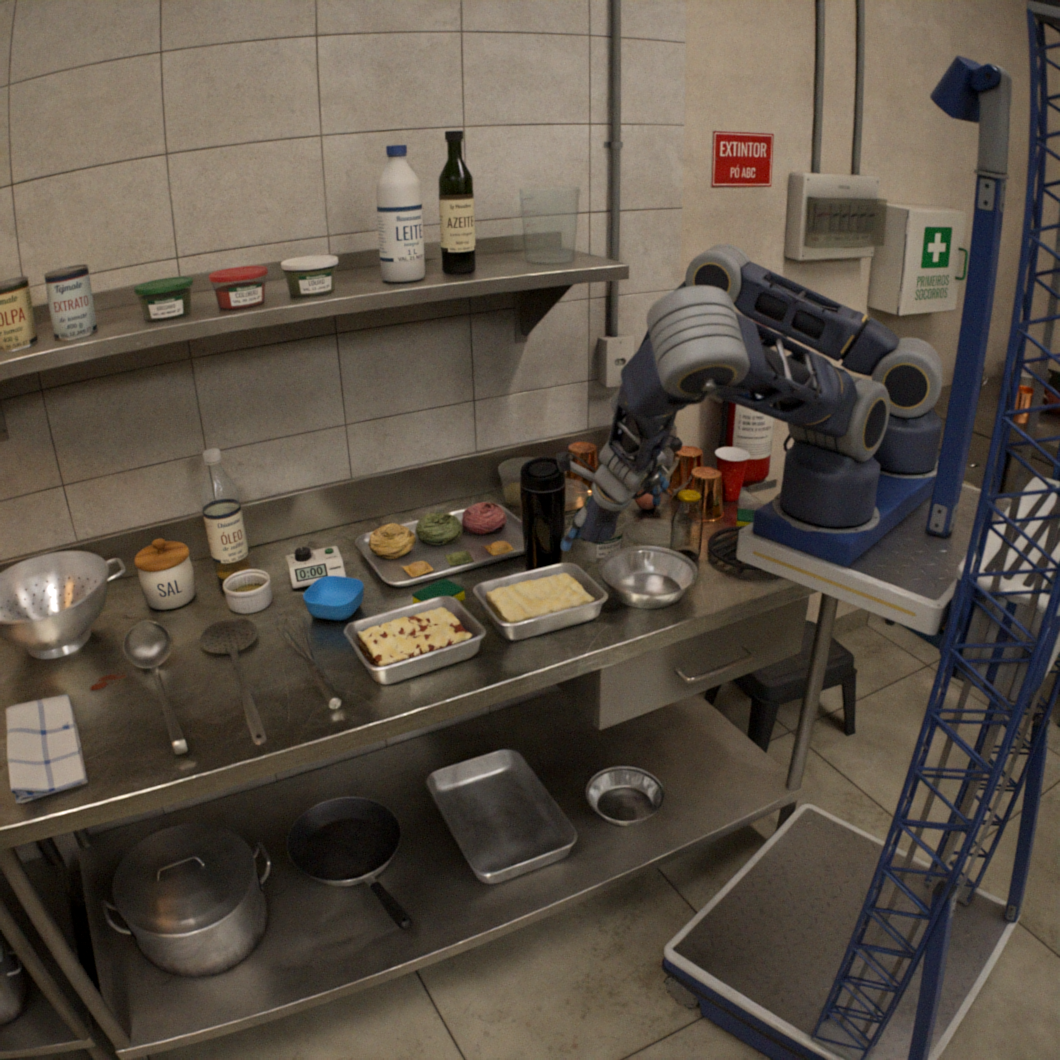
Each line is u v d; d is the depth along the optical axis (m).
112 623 1.527
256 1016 1.470
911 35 2.081
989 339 2.781
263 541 1.802
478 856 1.859
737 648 1.639
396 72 1.539
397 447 1.889
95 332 1.286
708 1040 1.658
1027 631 0.937
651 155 1.878
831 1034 1.453
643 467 1.170
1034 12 0.660
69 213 1.361
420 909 1.725
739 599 1.587
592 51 1.702
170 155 1.409
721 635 1.599
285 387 1.710
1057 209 2.494
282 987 1.533
